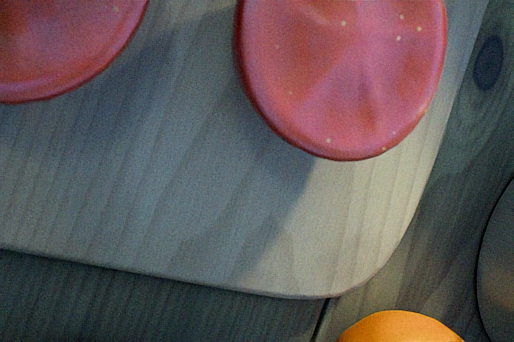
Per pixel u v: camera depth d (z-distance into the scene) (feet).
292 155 0.559
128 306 0.576
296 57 0.435
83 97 0.469
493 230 0.736
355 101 0.464
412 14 0.470
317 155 0.456
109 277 0.562
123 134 0.488
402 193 0.623
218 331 0.623
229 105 0.522
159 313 0.591
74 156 0.474
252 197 0.549
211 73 0.510
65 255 0.487
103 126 0.480
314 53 0.439
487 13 0.696
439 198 0.719
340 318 0.689
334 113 0.458
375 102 0.469
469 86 0.706
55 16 0.361
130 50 0.477
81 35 0.367
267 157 0.548
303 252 0.584
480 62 0.706
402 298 0.724
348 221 0.600
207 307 0.613
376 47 0.457
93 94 0.472
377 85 0.467
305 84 0.441
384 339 0.592
